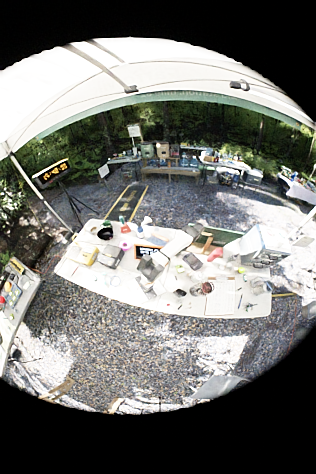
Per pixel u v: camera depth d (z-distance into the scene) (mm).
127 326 1014
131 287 738
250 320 642
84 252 936
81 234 1189
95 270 884
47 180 1364
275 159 4217
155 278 401
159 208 2313
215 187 2564
